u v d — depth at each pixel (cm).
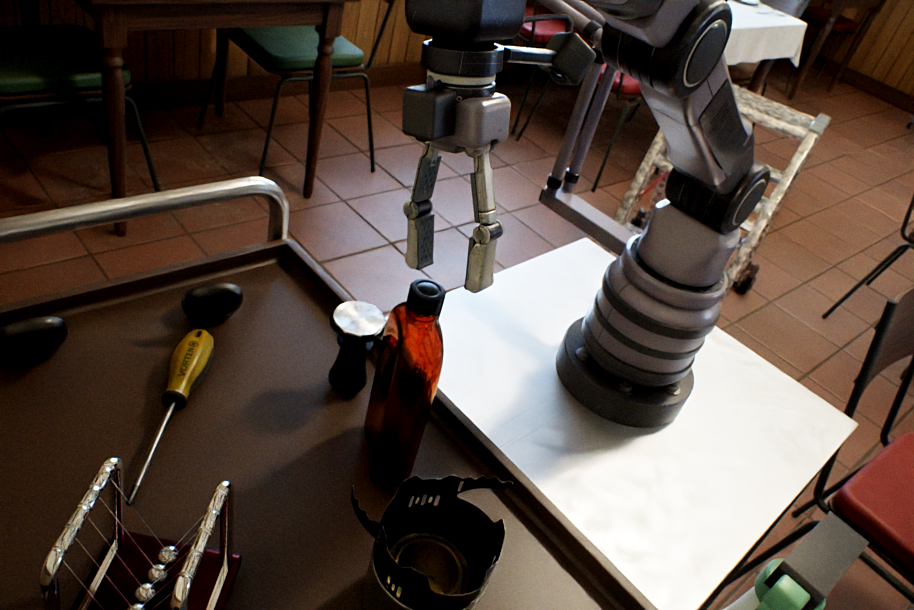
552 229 290.6
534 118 377.6
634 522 90.8
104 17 182.8
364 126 324.8
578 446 98.9
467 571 60.4
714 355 122.9
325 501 68.2
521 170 326.1
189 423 71.7
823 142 454.7
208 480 67.2
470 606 51.7
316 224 255.1
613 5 49.9
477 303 119.2
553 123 378.6
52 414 68.9
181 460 68.2
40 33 217.7
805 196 378.3
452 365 106.0
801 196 377.1
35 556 58.1
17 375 71.5
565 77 45.8
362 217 265.8
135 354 77.2
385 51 353.8
